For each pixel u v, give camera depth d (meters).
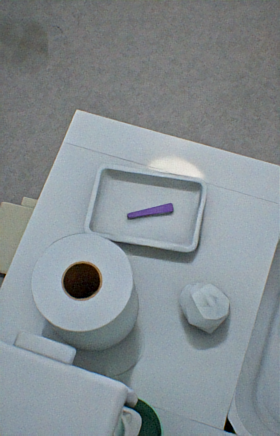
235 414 0.732
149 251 0.803
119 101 1.802
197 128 1.761
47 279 0.682
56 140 1.768
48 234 0.817
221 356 0.754
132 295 0.688
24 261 0.806
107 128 0.865
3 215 1.463
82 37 1.881
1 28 1.906
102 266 0.685
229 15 1.884
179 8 1.901
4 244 1.439
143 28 1.883
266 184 0.827
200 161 0.842
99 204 0.822
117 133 0.862
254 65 1.822
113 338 0.731
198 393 0.741
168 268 0.794
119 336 0.741
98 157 0.851
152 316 0.774
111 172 0.830
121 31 1.882
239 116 1.768
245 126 1.756
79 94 1.815
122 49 1.861
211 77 1.815
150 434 0.724
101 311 0.668
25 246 0.813
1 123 1.795
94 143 0.858
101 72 1.837
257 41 1.849
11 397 0.372
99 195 0.823
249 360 0.788
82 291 0.773
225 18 1.881
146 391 0.744
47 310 0.671
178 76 1.821
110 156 0.851
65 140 0.862
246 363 0.774
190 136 1.754
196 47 1.852
